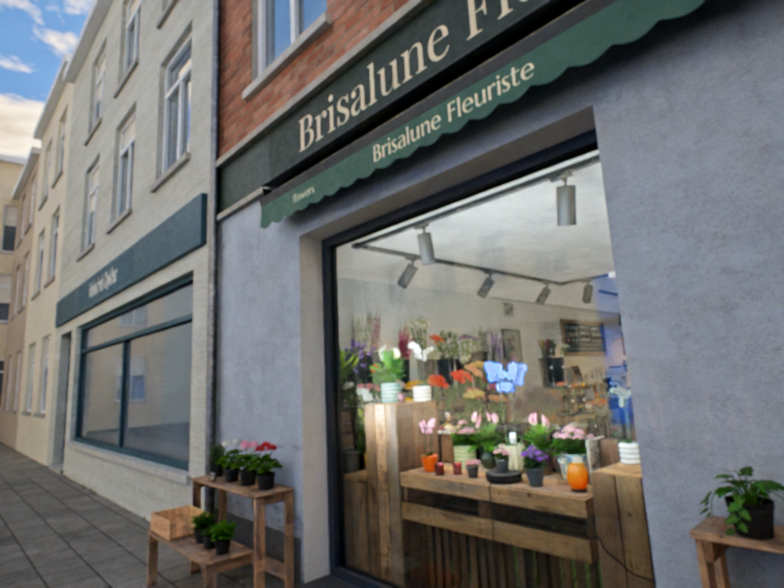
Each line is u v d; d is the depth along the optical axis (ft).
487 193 9.403
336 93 10.311
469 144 7.611
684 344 5.201
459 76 7.685
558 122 6.580
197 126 16.329
